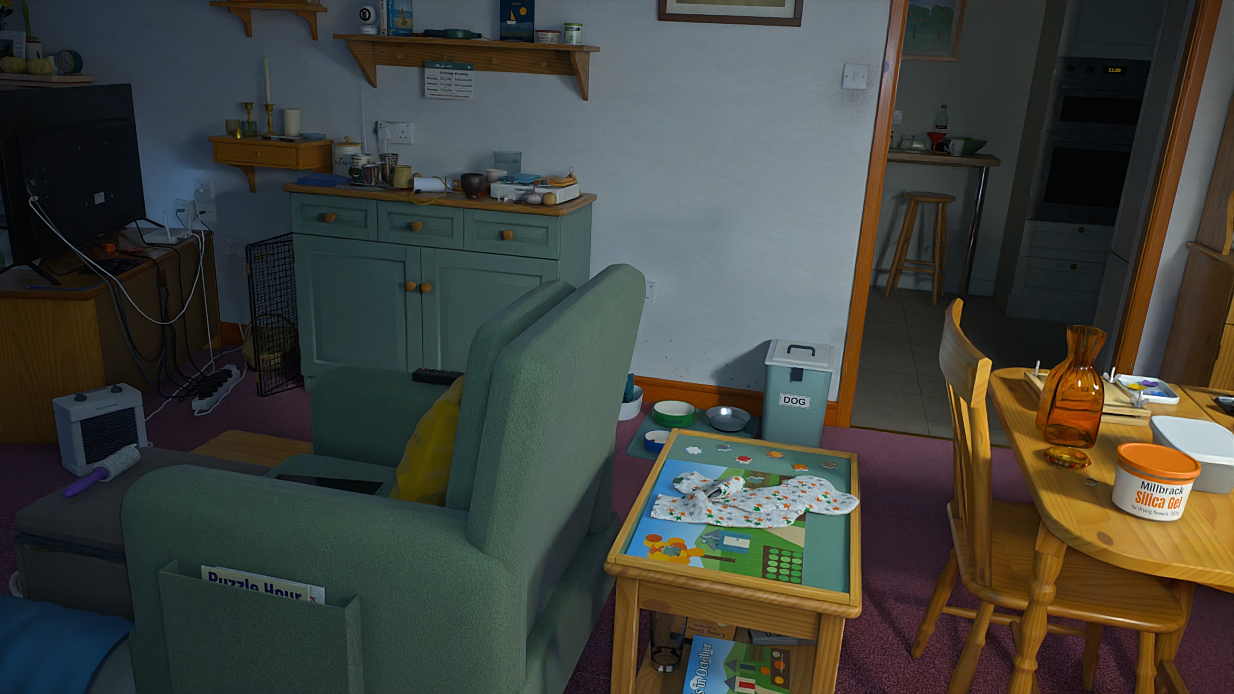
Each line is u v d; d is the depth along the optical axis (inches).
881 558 103.59
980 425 61.91
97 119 135.32
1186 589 76.82
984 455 62.56
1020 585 66.56
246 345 151.08
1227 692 83.49
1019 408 68.38
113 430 114.47
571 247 131.92
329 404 84.29
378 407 83.17
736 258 138.09
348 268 135.33
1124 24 187.72
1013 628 80.34
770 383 128.96
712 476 70.79
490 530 56.44
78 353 118.09
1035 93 209.56
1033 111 209.27
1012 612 94.35
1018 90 217.29
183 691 63.28
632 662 60.90
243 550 60.42
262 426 130.75
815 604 55.28
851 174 130.33
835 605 55.12
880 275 237.52
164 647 64.98
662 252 140.71
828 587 56.50
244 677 61.40
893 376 166.73
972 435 62.58
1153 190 122.51
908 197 217.50
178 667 62.70
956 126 223.01
